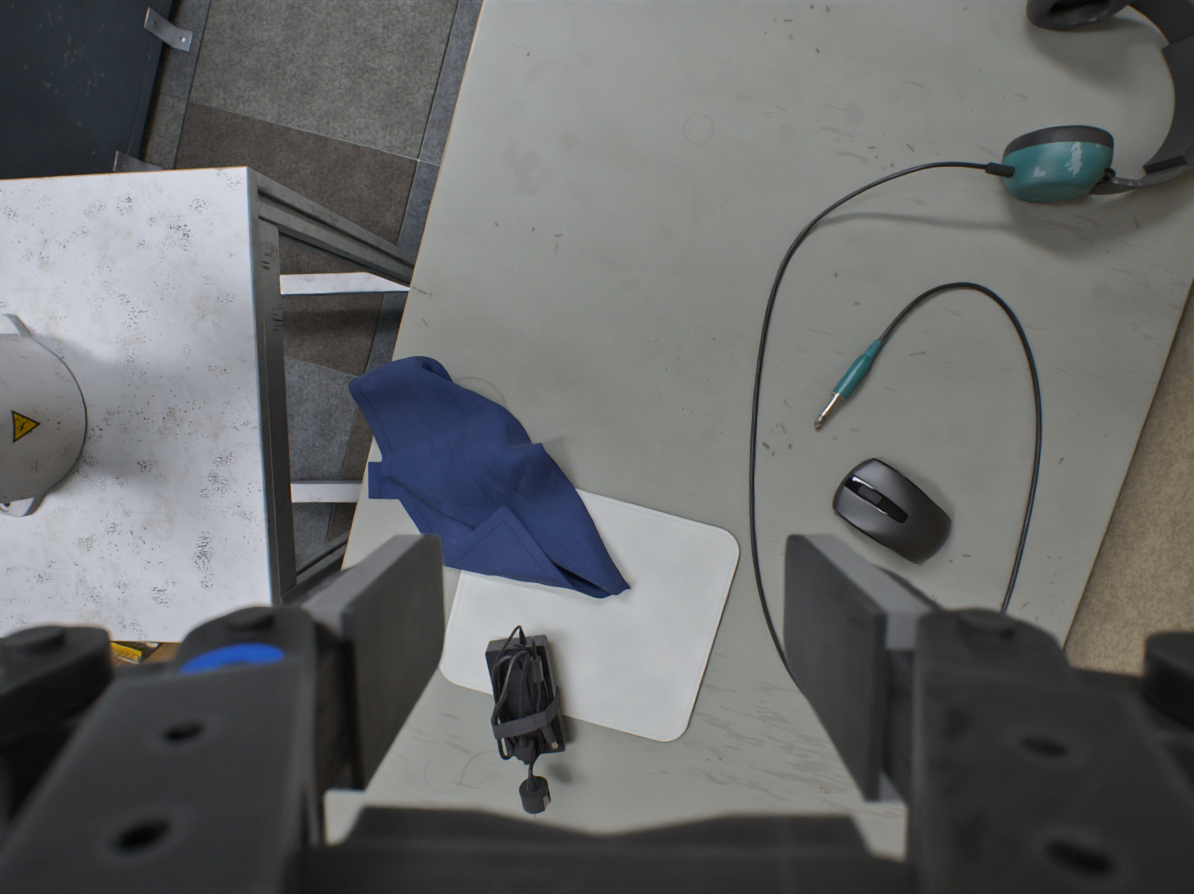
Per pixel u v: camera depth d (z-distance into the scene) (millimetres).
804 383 563
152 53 1268
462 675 599
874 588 77
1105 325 544
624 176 555
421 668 98
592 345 570
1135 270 539
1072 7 503
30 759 56
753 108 544
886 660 70
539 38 549
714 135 548
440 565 109
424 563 100
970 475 562
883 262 550
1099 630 555
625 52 546
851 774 76
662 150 552
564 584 560
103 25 1142
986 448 559
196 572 597
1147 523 537
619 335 568
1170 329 541
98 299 579
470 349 576
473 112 557
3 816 56
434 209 566
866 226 548
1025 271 544
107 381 585
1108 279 541
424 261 571
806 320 558
